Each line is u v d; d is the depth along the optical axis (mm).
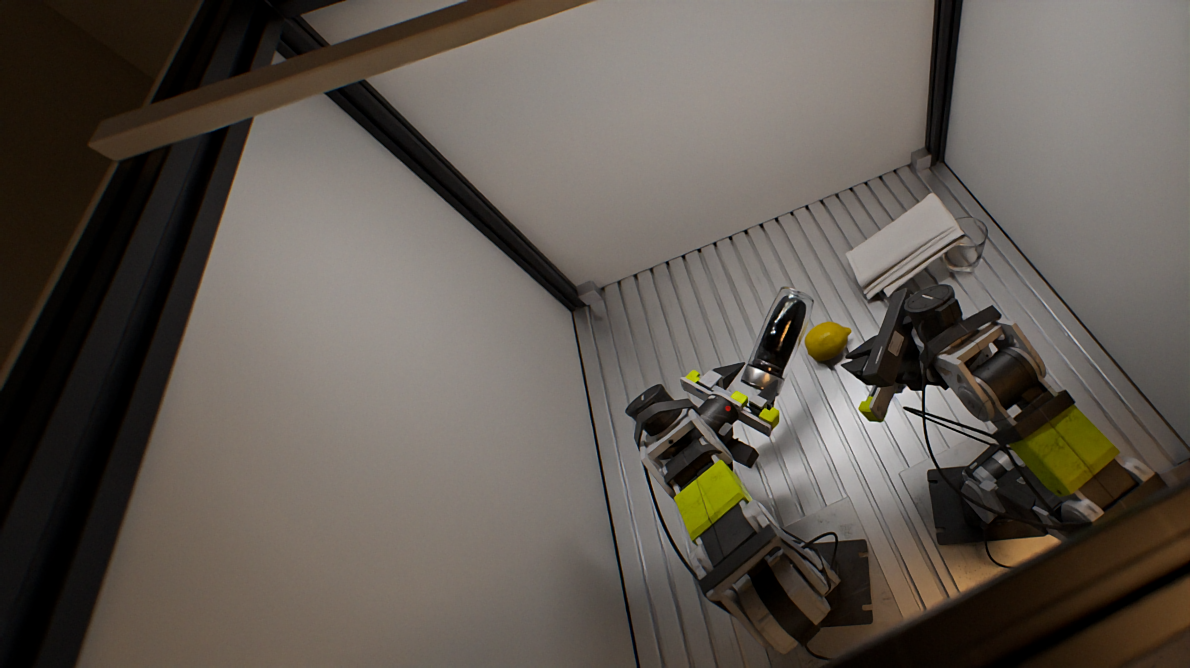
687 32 756
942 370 488
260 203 462
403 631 418
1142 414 830
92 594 239
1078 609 166
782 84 888
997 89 873
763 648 727
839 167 1104
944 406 878
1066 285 925
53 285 302
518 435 697
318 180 543
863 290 994
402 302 588
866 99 987
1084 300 892
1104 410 846
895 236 967
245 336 397
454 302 687
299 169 524
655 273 1109
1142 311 766
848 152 1079
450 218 771
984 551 747
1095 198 760
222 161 402
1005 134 906
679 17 735
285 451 389
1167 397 795
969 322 477
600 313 1071
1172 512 169
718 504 466
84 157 970
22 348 277
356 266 542
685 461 529
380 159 665
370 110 645
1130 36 592
